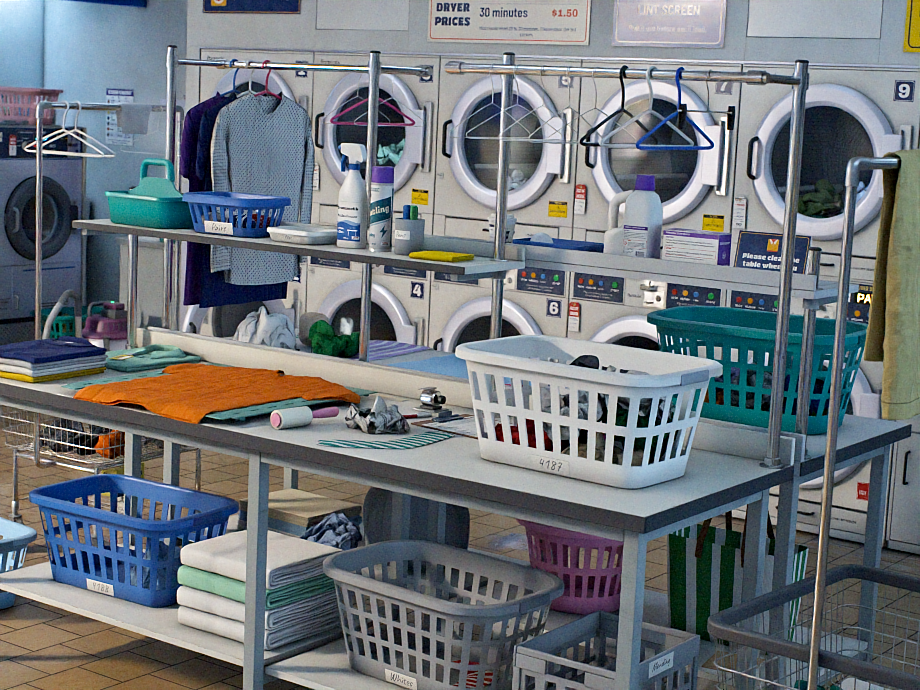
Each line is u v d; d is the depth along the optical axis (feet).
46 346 16.727
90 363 16.628
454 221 26.582
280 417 14.424
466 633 13.723
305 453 13.788
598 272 15.043
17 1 42.303
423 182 26.890
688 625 16.061
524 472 13.179
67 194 37.642
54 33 42.871
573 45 24.997
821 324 16.117
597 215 25.025
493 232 16.164
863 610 16.183
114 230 17.112
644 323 24.570
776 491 23.706
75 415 15.688
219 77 29.316
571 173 25.226
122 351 17.765
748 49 23.327
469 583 17.525
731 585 15.707
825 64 22.665
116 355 17.476
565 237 25.395
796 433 14.079
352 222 15.711
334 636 15.691
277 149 18.696
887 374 11.548
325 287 28.322
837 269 22.838
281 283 19.442
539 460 13.181
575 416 12.848
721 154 23.658
